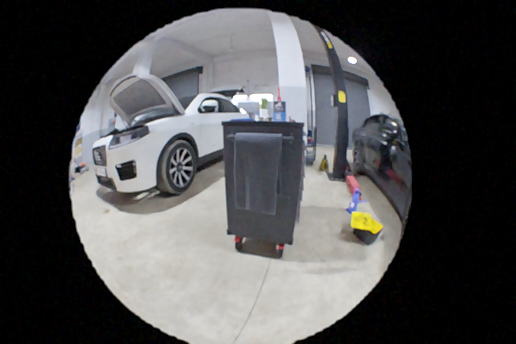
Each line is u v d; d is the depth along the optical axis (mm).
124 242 1243
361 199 2005
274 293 869
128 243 1244
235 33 4502
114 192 2389
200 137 2685
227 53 6893
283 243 1119
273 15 1931
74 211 1395
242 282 979
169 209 1940
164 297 777
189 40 4663
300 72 2451
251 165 913
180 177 2364
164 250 1246
